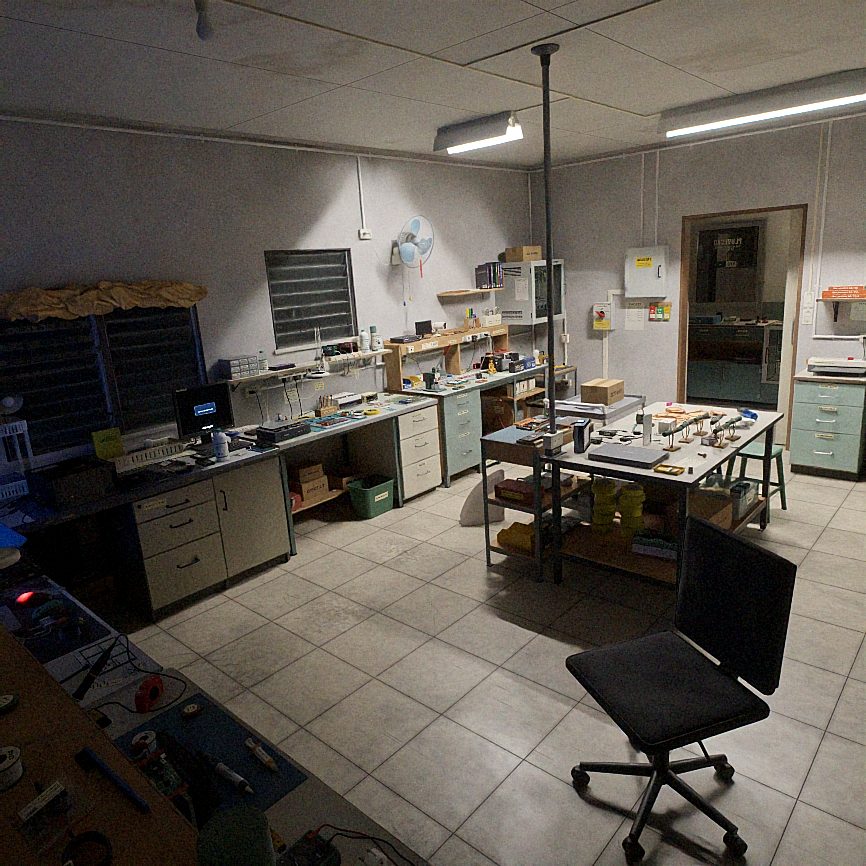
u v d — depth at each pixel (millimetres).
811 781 2159
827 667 2727
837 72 3725
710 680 1981
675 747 1778
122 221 3737
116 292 3624
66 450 3647
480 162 6020
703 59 3284
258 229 4399
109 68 2808
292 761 1399
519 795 2183
